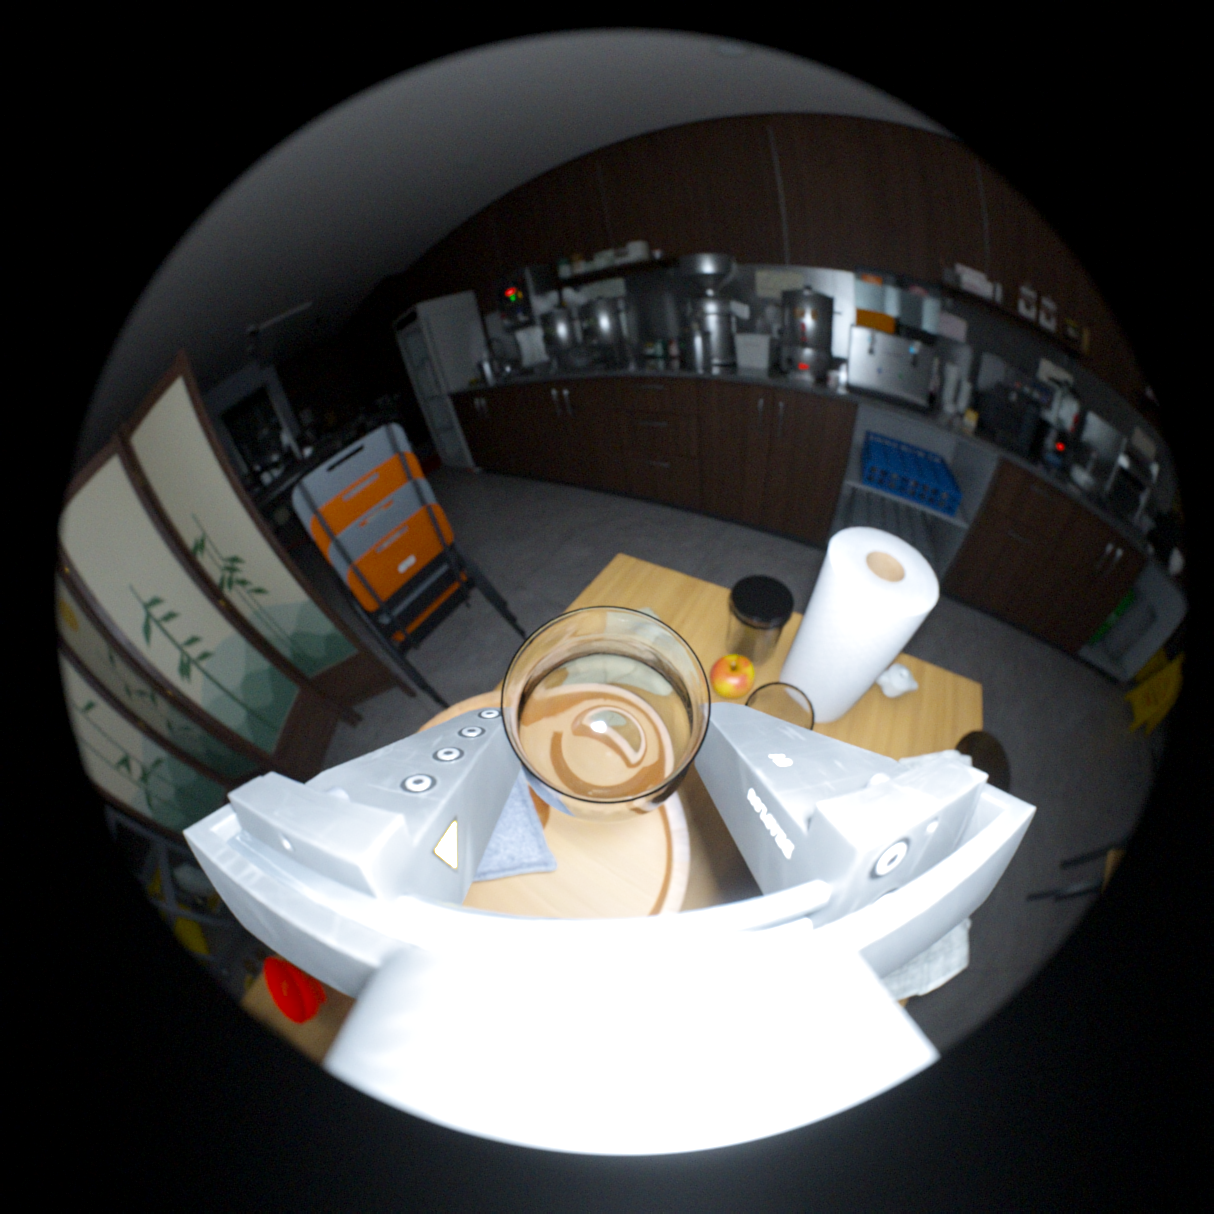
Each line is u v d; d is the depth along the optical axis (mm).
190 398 264
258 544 643
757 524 1821
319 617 903
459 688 1367
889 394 936
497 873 229
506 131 474
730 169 724
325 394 3990
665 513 2081
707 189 884
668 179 902
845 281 960
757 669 460
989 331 611
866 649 264
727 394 1329
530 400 1986
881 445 1352
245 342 1393
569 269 1572
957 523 1021
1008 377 533
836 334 1209
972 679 960
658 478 1906
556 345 1744
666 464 1759
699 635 518
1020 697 793
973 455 950
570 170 983
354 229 839
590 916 245
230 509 527
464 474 3135
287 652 885
